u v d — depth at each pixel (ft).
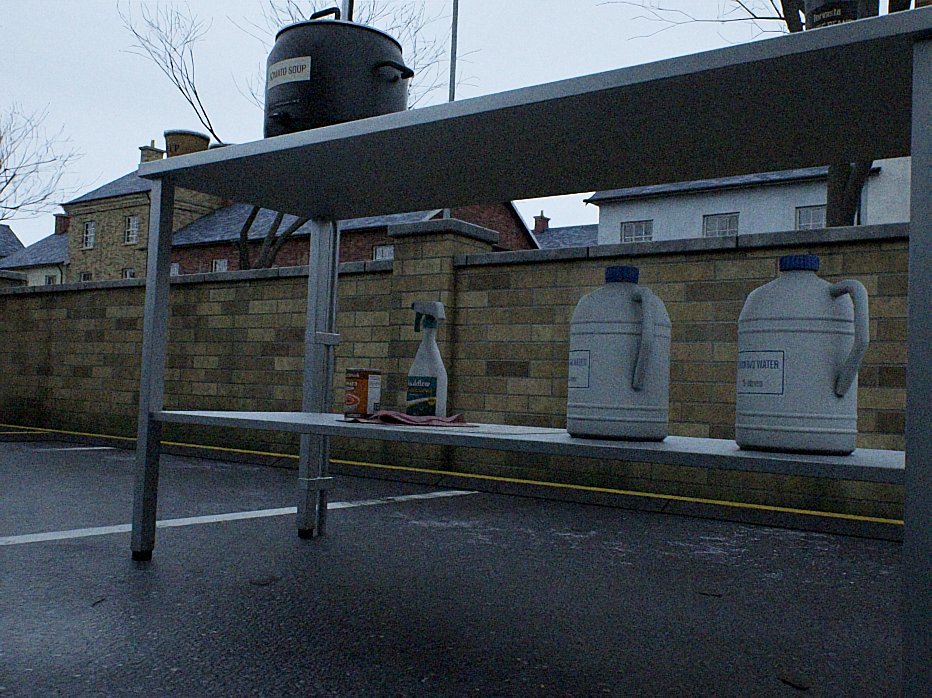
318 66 6.189
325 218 7.727
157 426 6.399
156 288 6.384
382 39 6.415
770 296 4.307
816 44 3.679
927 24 3.437
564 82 4.382
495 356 12.694
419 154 5.526
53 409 19.461
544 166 5.688
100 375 18.483
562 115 4.647
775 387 4.226
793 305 4.221
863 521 9.178
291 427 5.507
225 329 16.223
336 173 6.104
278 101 6.303
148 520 6.346
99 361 18.536
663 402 4.878
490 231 13.752
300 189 6.645
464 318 13.058
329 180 6.318
